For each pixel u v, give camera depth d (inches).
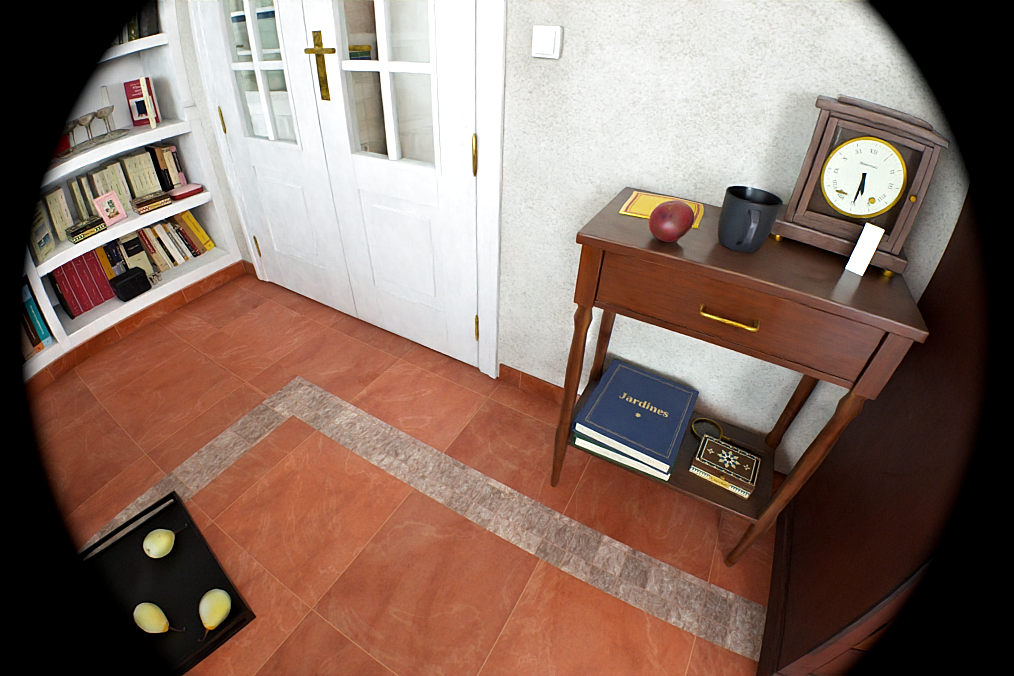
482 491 46.47
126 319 64.96
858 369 24.37
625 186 38.51
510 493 46.38
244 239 78.05
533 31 34.54
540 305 50.66
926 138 20.66
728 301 26.66
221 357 62.57
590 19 32.53
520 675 32.26
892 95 24.84
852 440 34.31
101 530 38.49
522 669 32.65
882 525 24.68
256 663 31.25
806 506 38.88
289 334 67.80
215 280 78.07
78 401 53.03
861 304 22.64
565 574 39.38
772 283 24.16
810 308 24.21
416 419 54.47
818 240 27.31
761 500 36.45
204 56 56.90
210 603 32.28
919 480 22.34
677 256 26.37
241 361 62.06
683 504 45.64
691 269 26.21
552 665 32.93
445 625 35.31
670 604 37.02
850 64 25.40
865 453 31.11
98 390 55.18
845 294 23.48
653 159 36.06
